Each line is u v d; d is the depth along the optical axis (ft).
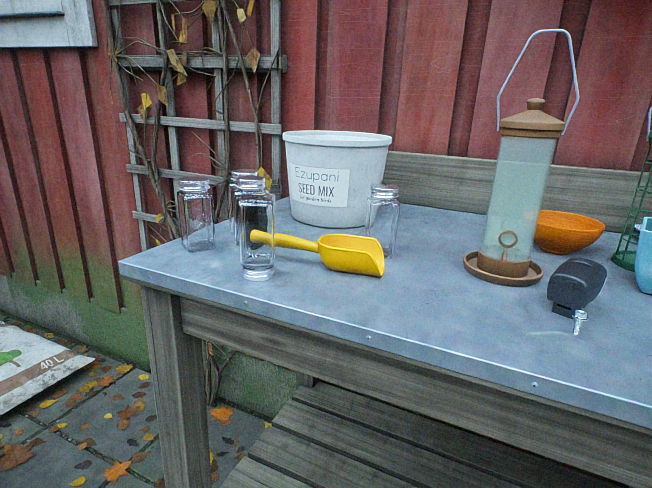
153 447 4.210
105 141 4.497
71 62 4.358
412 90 2.968
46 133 4.890
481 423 1.465
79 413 4.614
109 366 5.412
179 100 3.897
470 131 2.938
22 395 4.607
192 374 2.170
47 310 6.130
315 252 1.895
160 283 1.800
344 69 3.131
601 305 1.638
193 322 1.976
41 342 5.324
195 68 3.639
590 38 2.455
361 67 3.071
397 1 2.894
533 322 1.487
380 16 2.910
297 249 1.915
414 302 1.599
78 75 4.372
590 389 1.147
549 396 1.199
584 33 2.461
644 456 1.258
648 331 1.460
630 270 1.999
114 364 5.457
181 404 2.133
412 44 2.878
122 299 5.327
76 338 6.015
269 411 4.686
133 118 4.052
